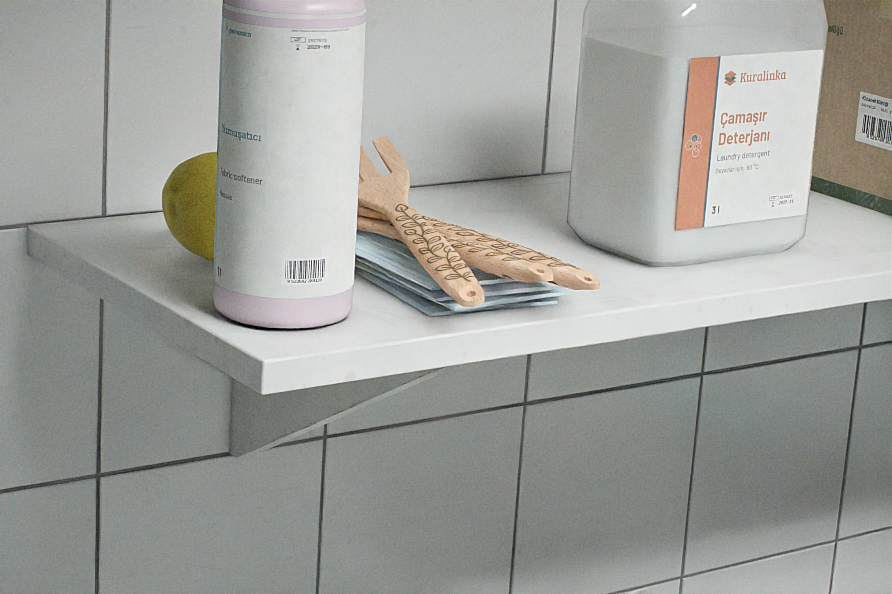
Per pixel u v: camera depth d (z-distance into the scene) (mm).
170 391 1660
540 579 1931
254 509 1734
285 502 1749
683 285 1511
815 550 2131
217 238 1359
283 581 1769
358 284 1462
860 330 2083
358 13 1320
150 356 1642
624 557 1983
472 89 1747
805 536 2117
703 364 1979
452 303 1405
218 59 1607
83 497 1641
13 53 1513
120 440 1646
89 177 1573
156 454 1668
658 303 1464
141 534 1679
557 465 1907
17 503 1610
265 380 1297
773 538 2091
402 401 1790
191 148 1614
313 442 1750
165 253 1507
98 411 1631
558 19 1777
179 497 1690
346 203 1346
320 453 1756
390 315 1398
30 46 1519
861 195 1775
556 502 1917
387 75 1696
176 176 1449
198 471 1694
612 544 1970
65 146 1555
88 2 1535
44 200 1557
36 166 1546
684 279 1526
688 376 1972
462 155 1758
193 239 1453
